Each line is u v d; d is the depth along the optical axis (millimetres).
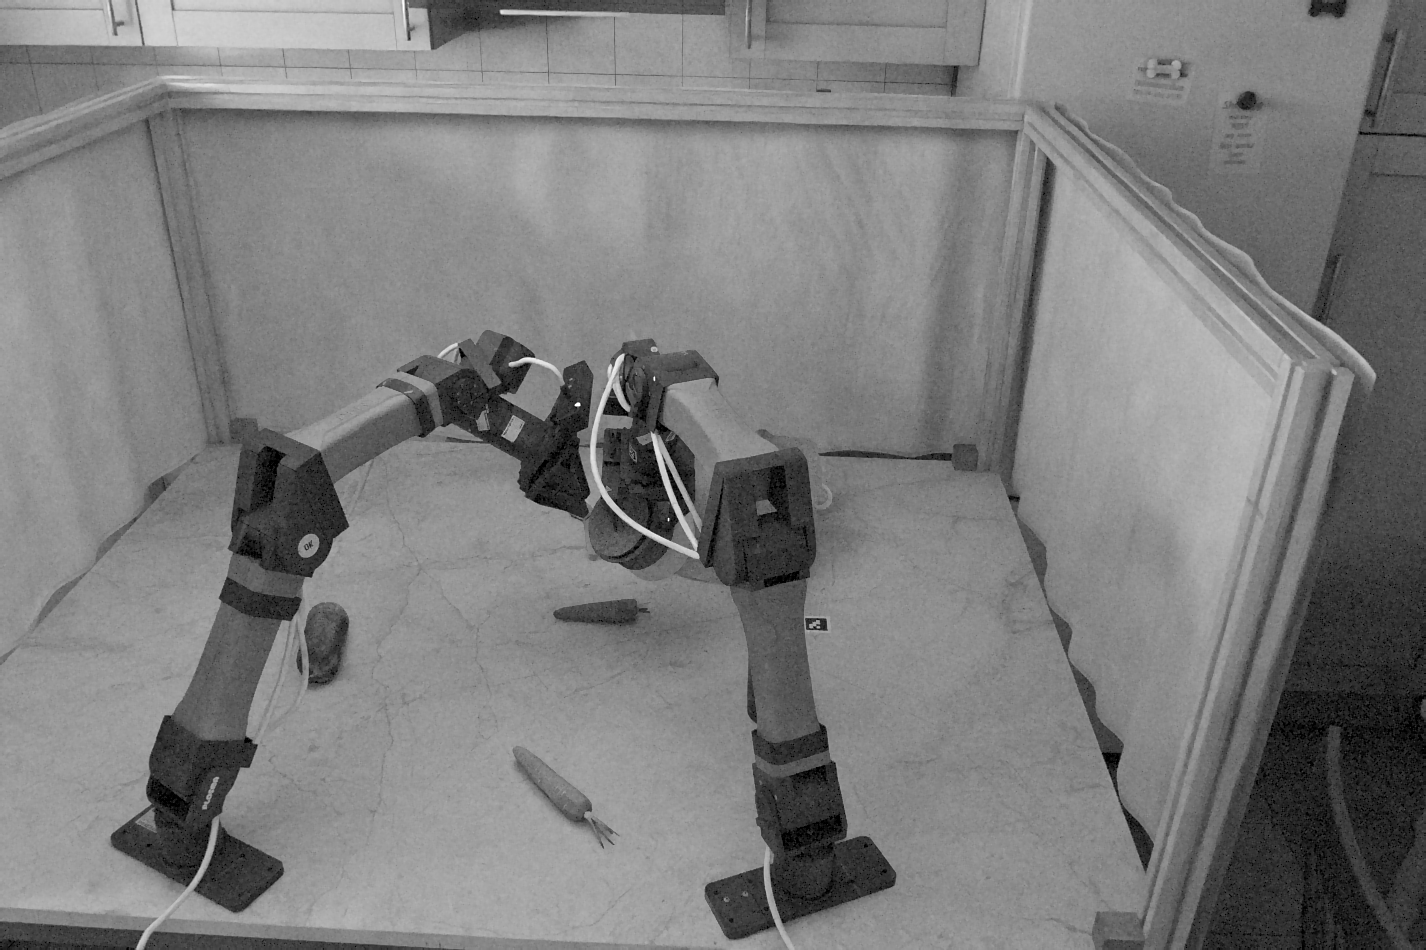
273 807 1346
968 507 2009
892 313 2055
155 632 1641
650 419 1304
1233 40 1948
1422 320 2281
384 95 1862
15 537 1604
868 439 2179
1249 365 972
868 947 1190
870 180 1952
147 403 1987
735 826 1337
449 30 2509
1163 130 2020
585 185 1975
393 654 1609
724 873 1275
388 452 2147
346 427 1249
